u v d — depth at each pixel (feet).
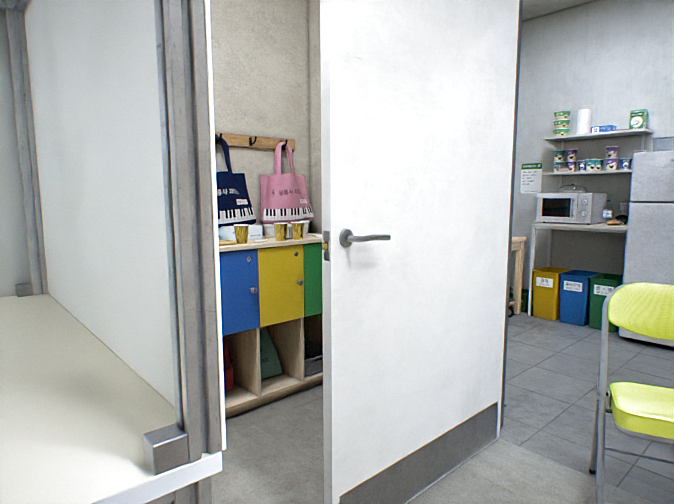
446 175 5.500
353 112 4.387
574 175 14.114
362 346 4.784
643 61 12.536
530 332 12.499
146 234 2.279
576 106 13.895
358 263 4.627
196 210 1.686
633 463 6.435
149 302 2.335
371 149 4.599
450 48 5.318
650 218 10.993
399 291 5.108
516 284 14.153
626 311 5.542
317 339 9.761
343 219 4.431
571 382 9.192
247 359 8.172
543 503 5.613
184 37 1.597
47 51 3.709
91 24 2.688
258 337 7.893
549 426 7.463
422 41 4.971
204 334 1.731
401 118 4.859
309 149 9.876
